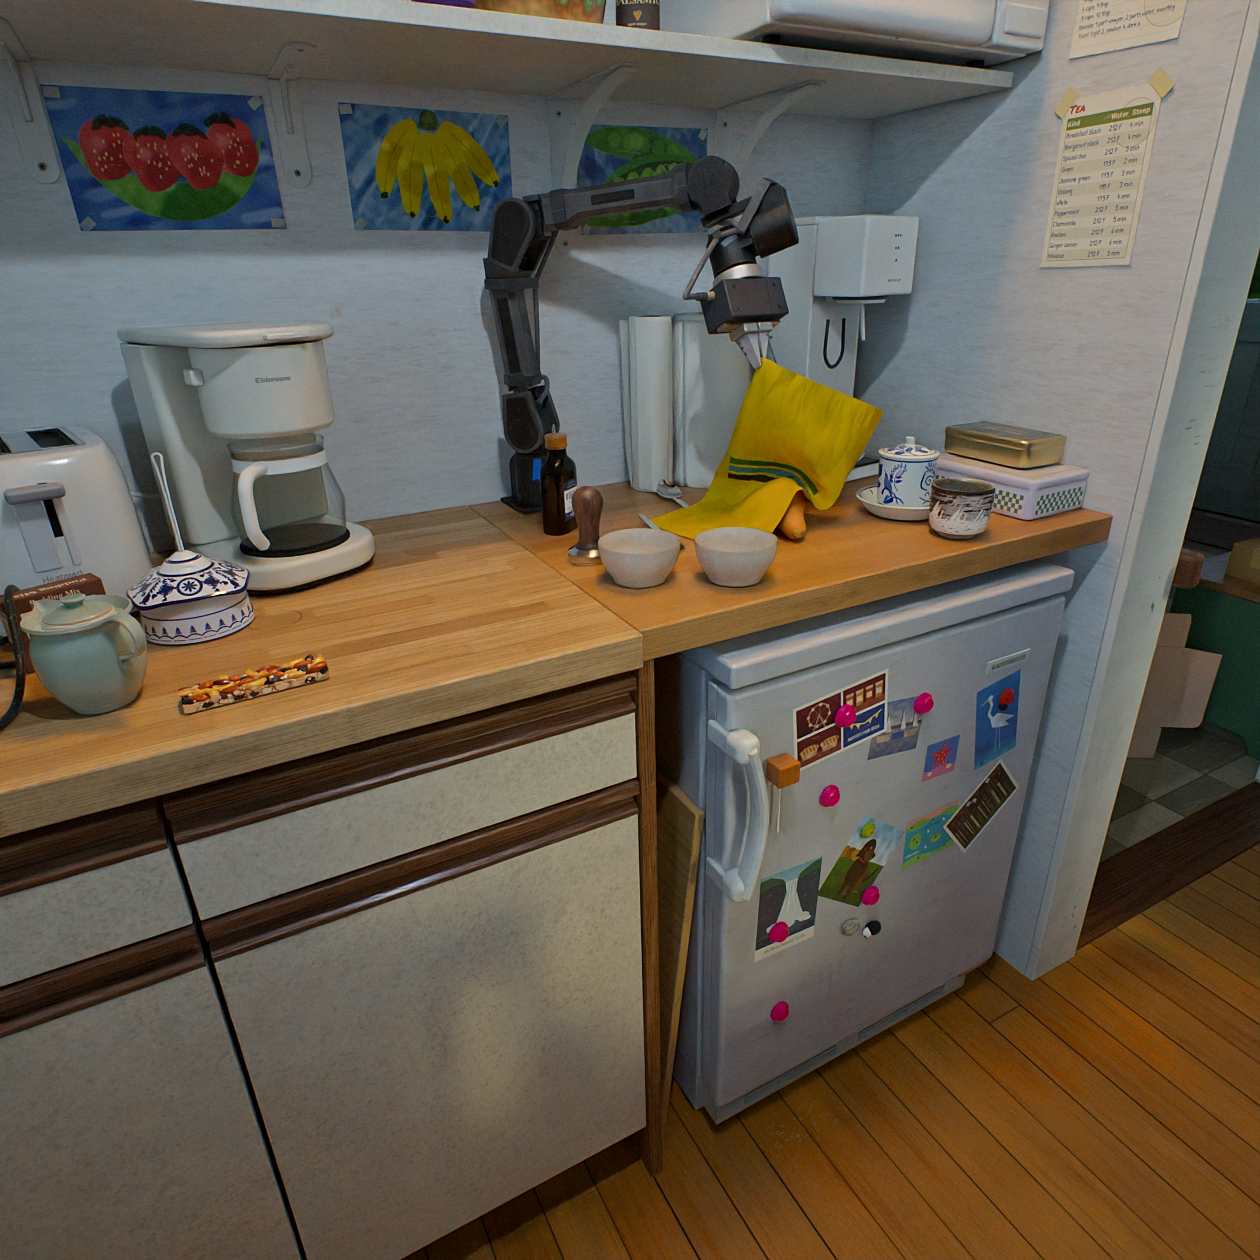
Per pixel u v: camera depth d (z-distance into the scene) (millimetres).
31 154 941
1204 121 1010
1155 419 1137
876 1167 1244
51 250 981
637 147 1269
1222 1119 1300
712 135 1322
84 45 871
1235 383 4105
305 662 772
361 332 1176
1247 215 1054
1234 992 1523
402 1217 1014
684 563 1052
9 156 935
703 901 1136
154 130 986
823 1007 1266
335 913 814
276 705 728
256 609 939
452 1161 1022
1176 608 2320
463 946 909
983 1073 1383
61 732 693
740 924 1094
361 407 1211
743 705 953
